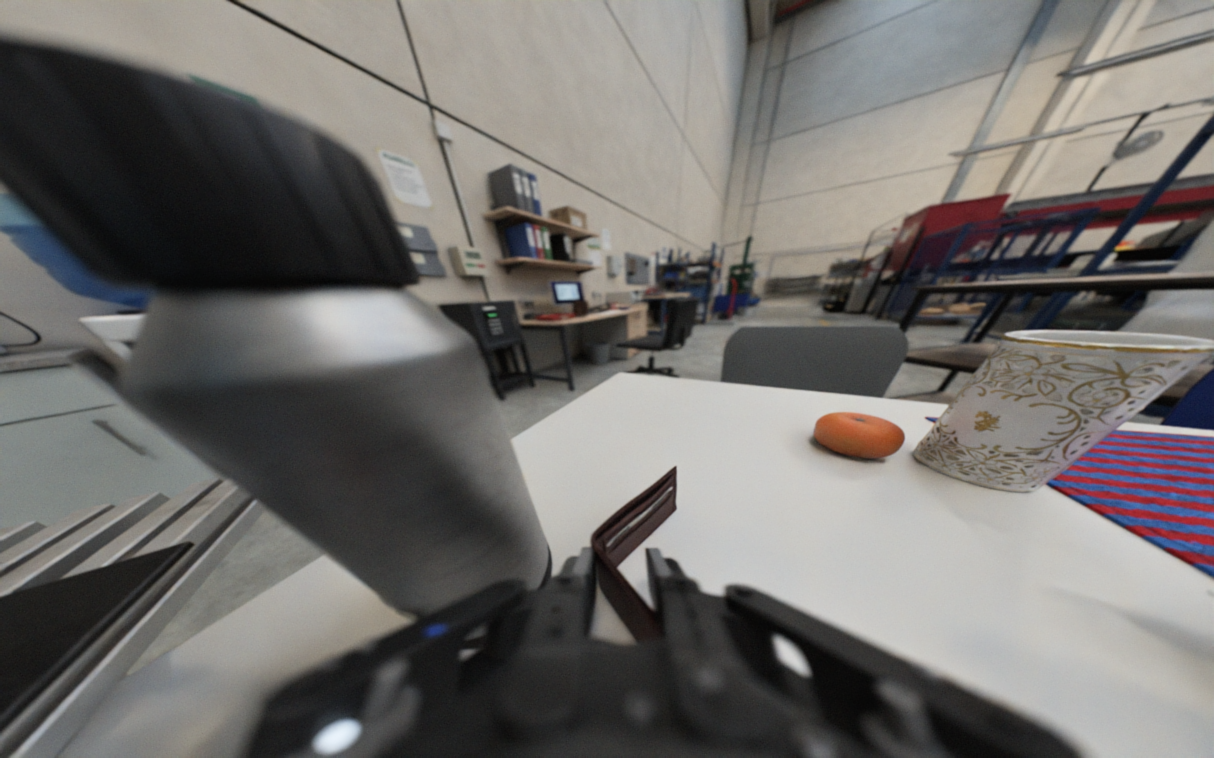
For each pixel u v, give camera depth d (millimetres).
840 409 340
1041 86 5599
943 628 123
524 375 2226
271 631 137
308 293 55
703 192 6449
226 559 829
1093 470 209
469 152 1769
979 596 134
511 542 111
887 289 5097
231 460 55
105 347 917
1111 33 4845
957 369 1006
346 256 56
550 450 287
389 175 1449
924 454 230
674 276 4909
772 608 71
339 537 72
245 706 111
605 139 2918
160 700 115
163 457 817
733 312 8228
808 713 57
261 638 135
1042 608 128
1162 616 122
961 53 5848
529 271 2424
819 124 7309
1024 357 170
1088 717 96
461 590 99
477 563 98
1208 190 3125
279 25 1070
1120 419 157
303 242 51
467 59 1642
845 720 52
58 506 702
